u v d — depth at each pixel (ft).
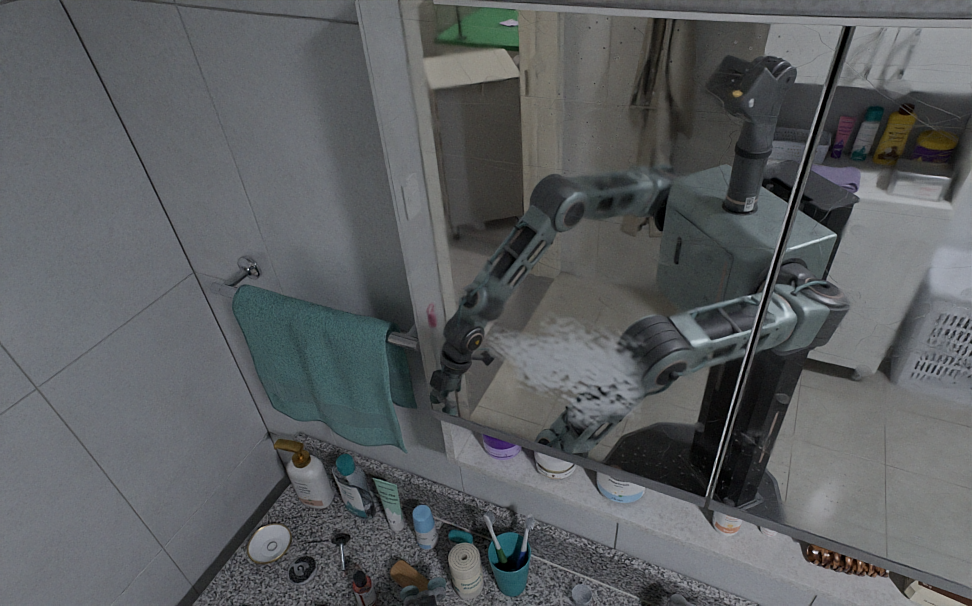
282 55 2.449
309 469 4.095
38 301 2.962
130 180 3.226
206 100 2.779
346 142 2.586
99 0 2.680
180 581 4.232
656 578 3.537
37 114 2.784
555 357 2.201
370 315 3.255
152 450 3.752
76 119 2.929
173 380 3.766
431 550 4.062
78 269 3.092
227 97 2.714
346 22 2.248
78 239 3.058
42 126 2.811
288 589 3.929
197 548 4.299
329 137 2.609
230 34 2.494
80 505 3.417
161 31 2.639
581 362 2.161
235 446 4.393
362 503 4.112
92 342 3.246
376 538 4.150
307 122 2.609
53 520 3.302
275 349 3.296
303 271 3.262
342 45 2.304
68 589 3.487
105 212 3.146
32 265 2.902
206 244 3.481
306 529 4.233
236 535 4.635
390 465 4.200
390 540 4.133
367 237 2.892
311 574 3.970
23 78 2.711
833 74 1.680
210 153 2.989
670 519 2.742
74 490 3.363
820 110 1.518
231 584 3.980
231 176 3.030
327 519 4.280
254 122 2.739
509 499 3.822
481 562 3.981
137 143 3.175
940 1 1.015
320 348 3.125
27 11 2.677
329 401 3.372
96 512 3.516
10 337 2.894
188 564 4.260
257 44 2.468
